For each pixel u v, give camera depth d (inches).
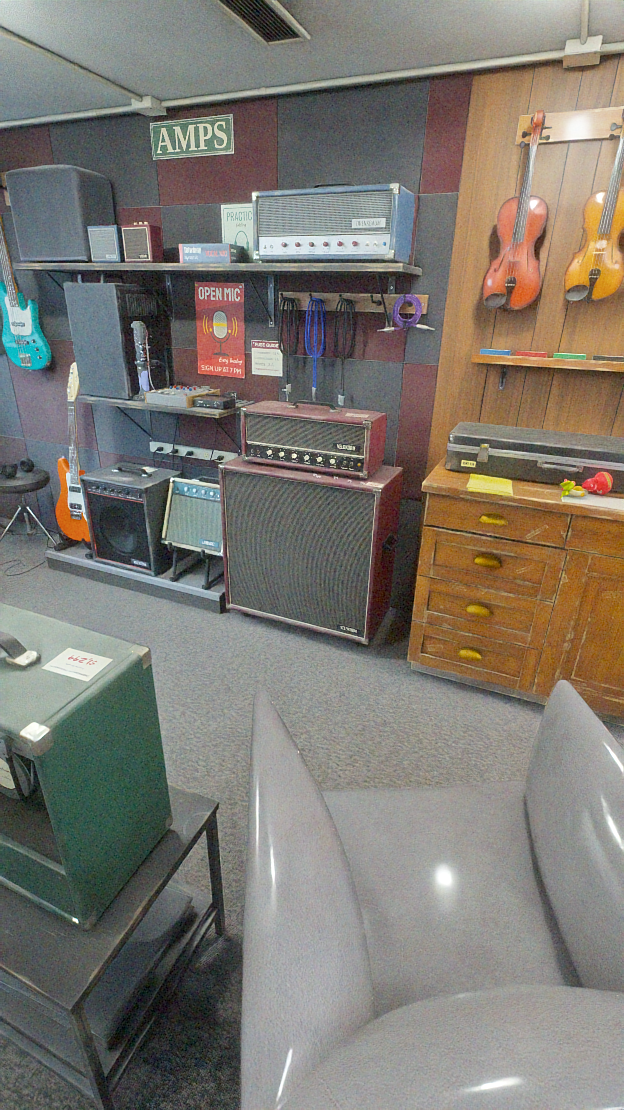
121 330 95.28
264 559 96.50
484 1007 25.89
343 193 75.58
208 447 114.26
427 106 76.61
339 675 91.07
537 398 85.55
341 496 85.39
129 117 93.68
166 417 115.53
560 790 39.27
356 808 44.90
